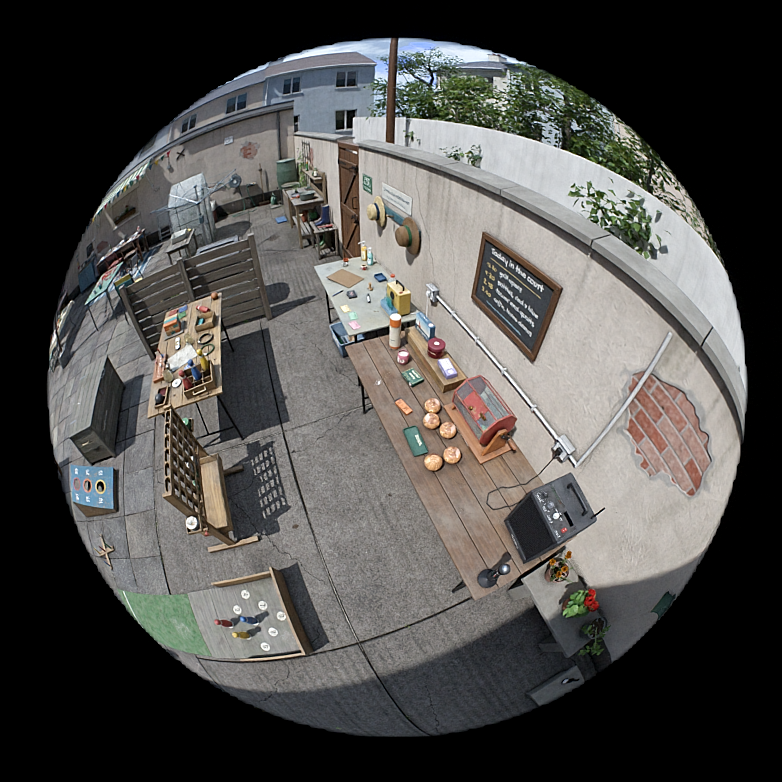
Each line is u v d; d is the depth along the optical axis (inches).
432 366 86.97
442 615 72.43
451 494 67.44
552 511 47.83
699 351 28.31
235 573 76.30
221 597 68.77
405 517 92.34
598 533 56.17
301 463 103.07
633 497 45.80
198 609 64.74
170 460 59.80
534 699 41.11
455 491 67.91
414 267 106.25
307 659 61.16
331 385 125.72
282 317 154.12
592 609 49.68
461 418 79.99
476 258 73.28
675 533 34.42
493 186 56.13
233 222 260.84
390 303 105.19
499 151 152.96
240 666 54.37
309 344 141.01
